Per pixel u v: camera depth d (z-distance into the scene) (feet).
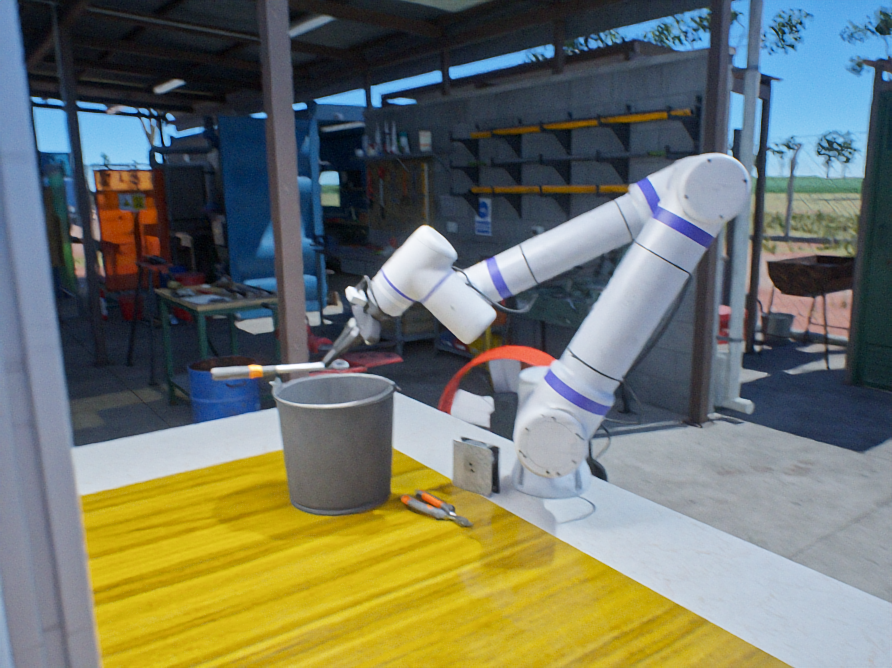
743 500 11.250
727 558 4.747
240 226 26.817
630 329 4.884
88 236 20.071
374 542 5.049
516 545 4.967
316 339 11.905
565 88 16.954
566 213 17.367
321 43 24.012
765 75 18.982
